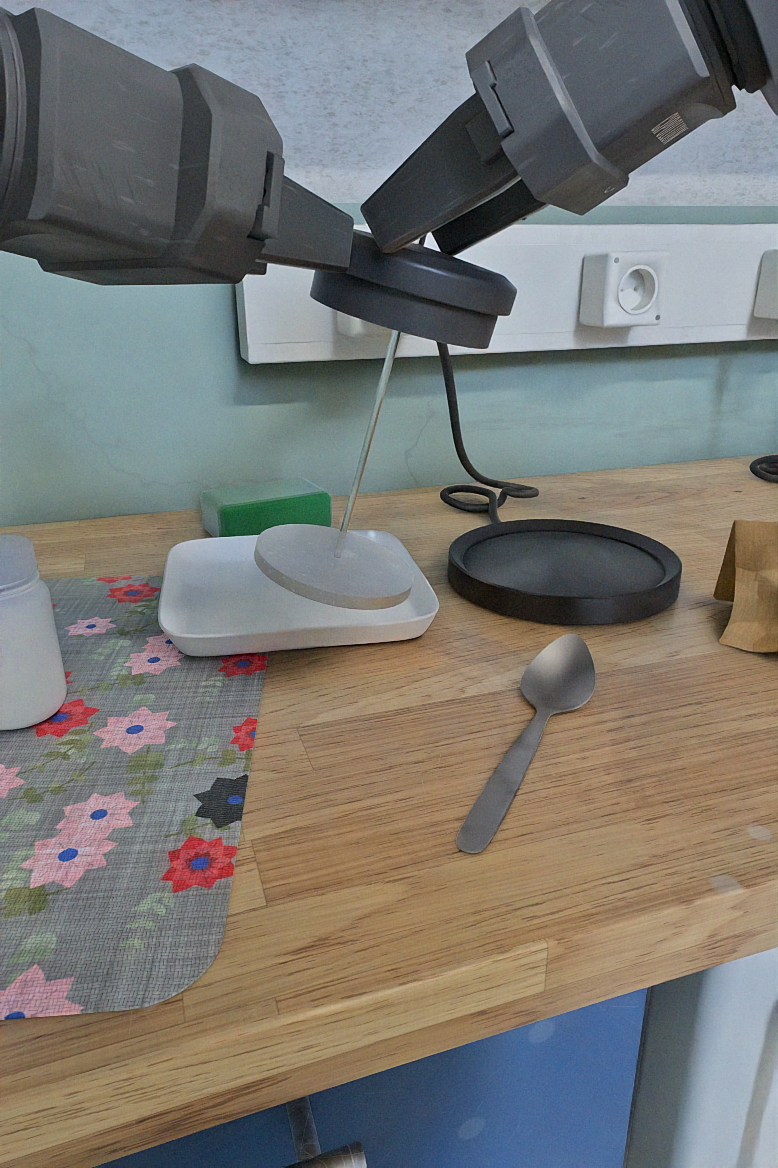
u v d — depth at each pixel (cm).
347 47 73.0
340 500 85.7
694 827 36.6
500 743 42.9
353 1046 29.1
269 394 81.7
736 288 88.1
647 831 36.4
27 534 75.7
